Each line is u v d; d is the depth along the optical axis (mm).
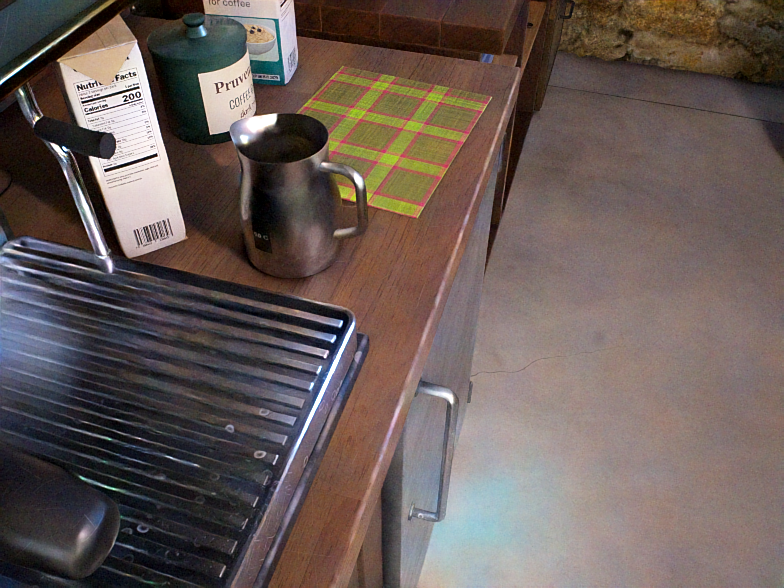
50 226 651
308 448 394
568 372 1672
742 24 2525
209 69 686
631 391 1632
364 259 619
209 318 475
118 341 420
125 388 433
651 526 1393
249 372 403
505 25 958
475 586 1309
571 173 2243
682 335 1755
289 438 408
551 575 1323
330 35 1031
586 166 2271
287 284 597
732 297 1851
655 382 1650
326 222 574
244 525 337
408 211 663
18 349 414
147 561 355
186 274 467
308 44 914
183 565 323
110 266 414
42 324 471
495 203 1888
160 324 471
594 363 1691
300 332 425
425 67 870
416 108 796
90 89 506
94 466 394
